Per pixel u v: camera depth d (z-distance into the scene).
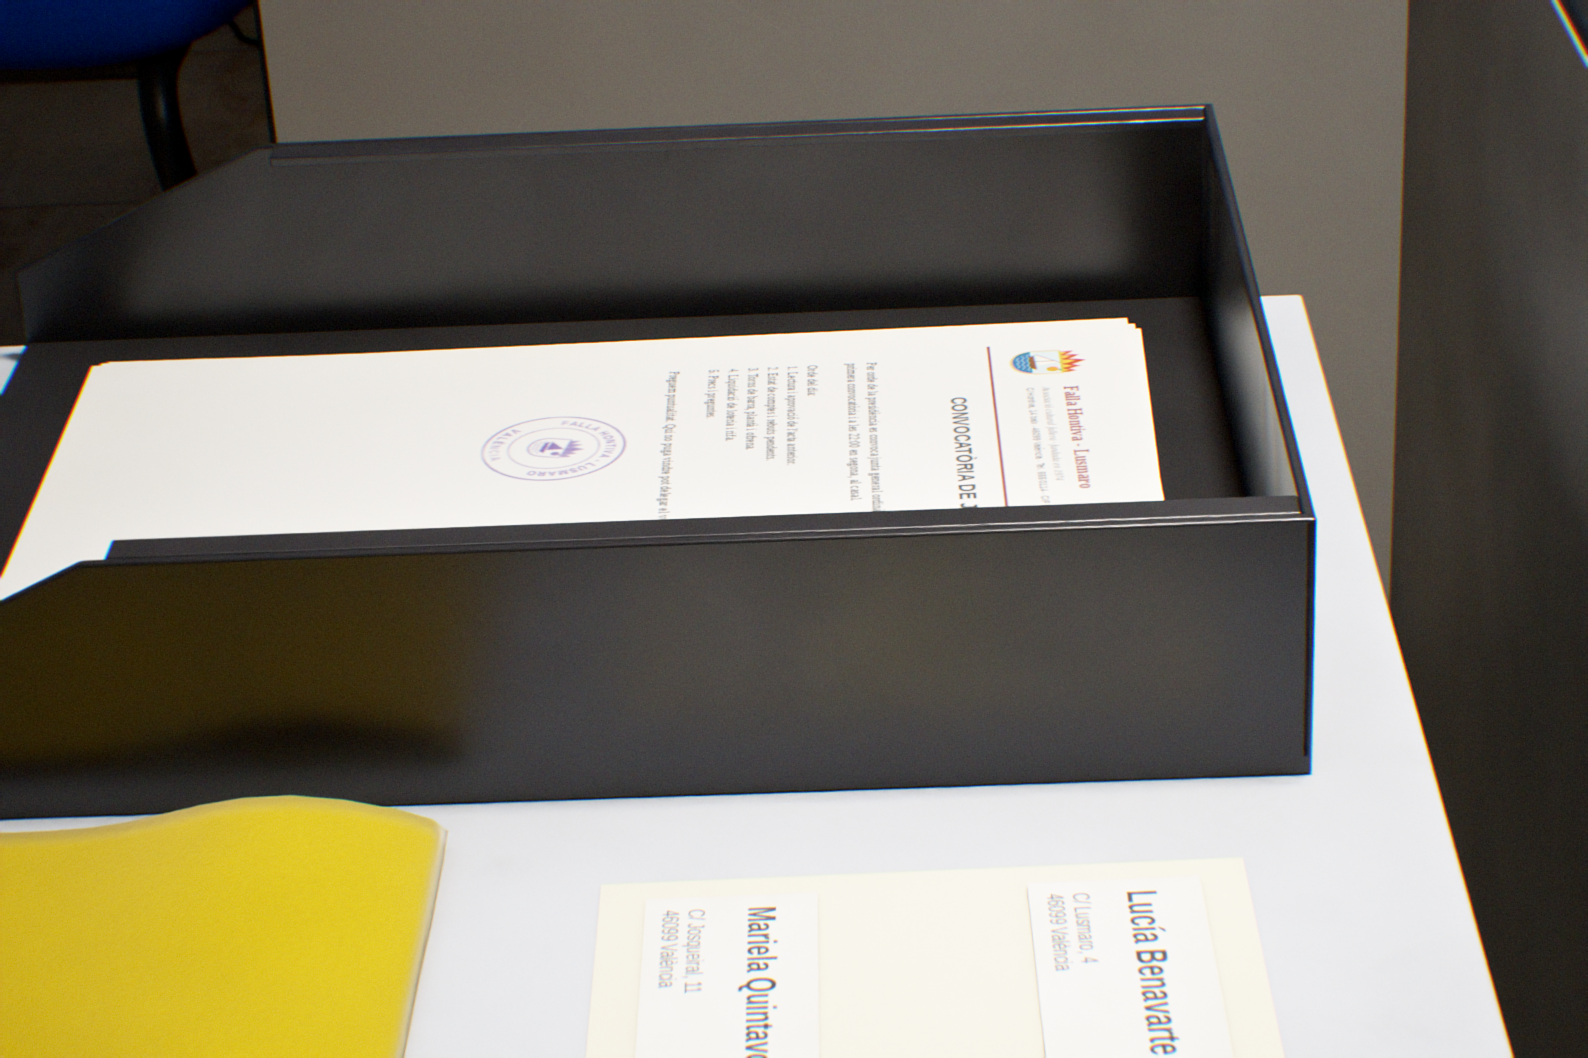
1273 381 0.815
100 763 0.787
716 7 1.446
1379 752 0.790
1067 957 0.722
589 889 0.756
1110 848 0.760
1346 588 0.859
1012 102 1.455
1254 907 0.737
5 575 0.883
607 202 0.993
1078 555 0.758
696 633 0.769
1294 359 0.979
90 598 0.767
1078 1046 0.695
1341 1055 0.689
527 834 0.778
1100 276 1.001
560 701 0.777
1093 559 0.758
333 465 0.930
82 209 2.811
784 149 0.984
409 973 0.724
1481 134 1.006
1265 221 1.471
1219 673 0.771
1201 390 0.947
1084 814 0.773
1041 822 0.771
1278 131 1.451
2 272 2.702
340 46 1.468
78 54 1.908
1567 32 0.868
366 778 0.788
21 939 0.737
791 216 0.994
